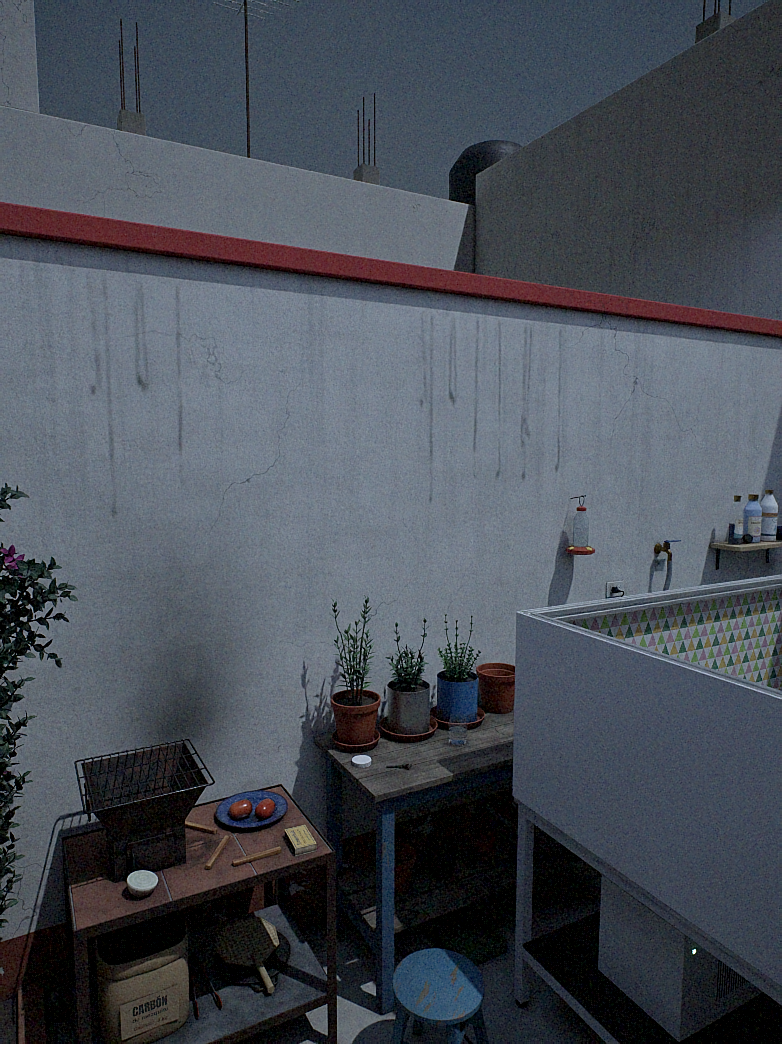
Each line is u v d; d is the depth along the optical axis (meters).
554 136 5.934
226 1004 1.978
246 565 2.288
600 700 1.780
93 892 1.800
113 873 1.867
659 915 1.663
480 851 2.548
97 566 2.063
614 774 1.749
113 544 2.079
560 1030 2.102
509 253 6.541
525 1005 2.185
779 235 4.261
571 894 2.746
